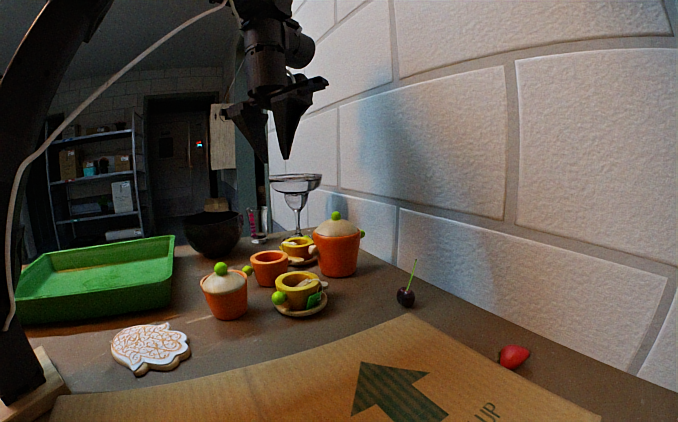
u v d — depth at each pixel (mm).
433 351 198
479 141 281
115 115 2655
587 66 146
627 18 90
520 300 246
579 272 183
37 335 150
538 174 220
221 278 253
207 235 416
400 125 401
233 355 213
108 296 228
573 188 186
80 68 1944
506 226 263
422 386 159
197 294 323
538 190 222
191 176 5074
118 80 2562
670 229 96
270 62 297
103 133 2204
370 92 458
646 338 105
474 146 289
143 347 188
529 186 231
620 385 100
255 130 337
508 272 261
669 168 94
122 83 2607
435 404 140
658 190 106
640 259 124
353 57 485
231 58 2351
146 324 238
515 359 163
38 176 2569
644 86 100
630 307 128
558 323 200
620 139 135
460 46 273
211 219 520
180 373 177
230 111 329
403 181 413
